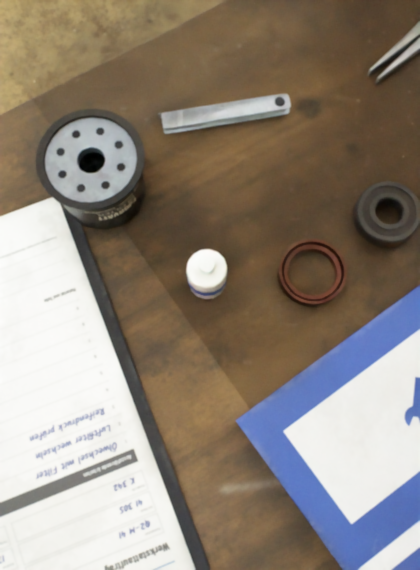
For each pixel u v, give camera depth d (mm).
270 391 472
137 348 481
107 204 439
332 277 491
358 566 425
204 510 454
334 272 492
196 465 461
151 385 474
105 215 465
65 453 460
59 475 457
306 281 490
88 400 468
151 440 463
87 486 455
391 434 443
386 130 517
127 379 473
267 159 513
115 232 501
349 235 498
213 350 480
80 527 449
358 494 435
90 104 526
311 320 484
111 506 452
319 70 530
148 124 521
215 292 466
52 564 444
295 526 451
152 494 453
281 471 439
